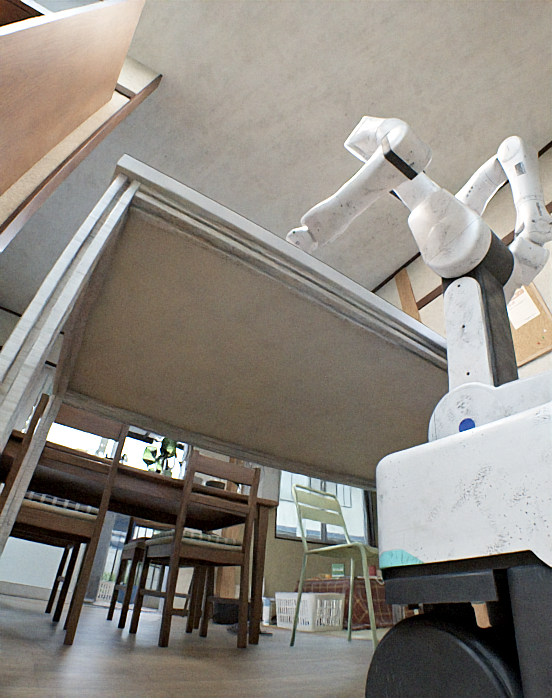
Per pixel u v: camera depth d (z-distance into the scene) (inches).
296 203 94.80
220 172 88.65
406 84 69.83
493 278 28.49
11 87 25.58
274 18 62.04
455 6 58.05
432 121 75.32
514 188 37.50
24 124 30.88
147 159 86.06
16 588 92.02
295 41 65.06
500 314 26.71
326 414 40.00
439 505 14.05
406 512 14.97
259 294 26.24
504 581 17.36
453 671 10.99
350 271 112.01
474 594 11.23
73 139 44.66
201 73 70.38
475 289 26.54
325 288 24.77
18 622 48.02
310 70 69.22
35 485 74.00
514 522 11.49
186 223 20.20
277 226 100.78
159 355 32.77
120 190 18.76
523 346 65.50
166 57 67.88
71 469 57.55
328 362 32.28
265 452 49.78
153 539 64.44
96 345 32.16
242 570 61.08
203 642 55.31
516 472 12.50
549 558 10.01
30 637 38.74
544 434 12.55
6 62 23.24
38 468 66.86
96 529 48.17
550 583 9.73
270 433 44.59
